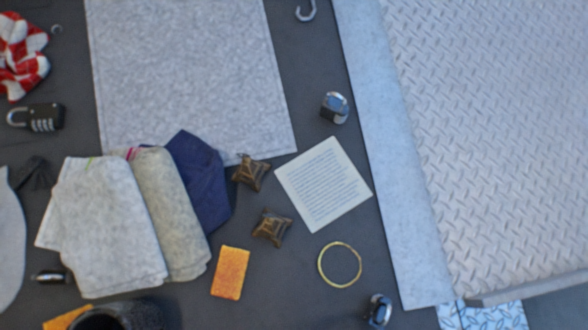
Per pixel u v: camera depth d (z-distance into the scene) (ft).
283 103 2.528
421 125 2.528
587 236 2.704
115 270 2.121
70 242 2.200
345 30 2.646
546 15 3.226
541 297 4.111
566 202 2.730
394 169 2.431
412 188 2.406
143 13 2.665
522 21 3.113
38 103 2.442
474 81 2.776
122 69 2.570
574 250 2.635
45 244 2.308
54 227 2.329
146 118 2.495
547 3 3.273
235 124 2.492
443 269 2.298
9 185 2.349
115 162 2.081
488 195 2.540
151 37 2.625
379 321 2.072
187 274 2.182
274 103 2.528
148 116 2.498
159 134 2.472
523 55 3.007
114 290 2.151
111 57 2.588
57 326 2.199
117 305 1.885
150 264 2.104
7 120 2.440
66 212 2.255
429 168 2.456
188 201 2.166
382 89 2.552
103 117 2.493
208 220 2.225
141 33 2.631
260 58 2.599
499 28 3.008
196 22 2.654
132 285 2.136
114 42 2.613
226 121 2.496
